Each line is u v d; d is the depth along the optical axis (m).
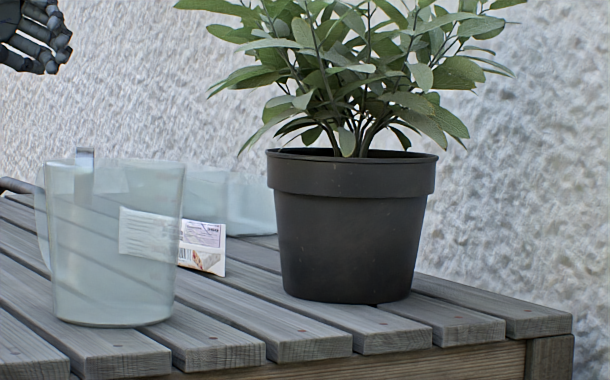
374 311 0.827
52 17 1.236
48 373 0.652
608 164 0.862
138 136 1.716
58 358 0.656
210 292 0.881
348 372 0.759
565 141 0.904
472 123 1.009
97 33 1.874
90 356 0.665
